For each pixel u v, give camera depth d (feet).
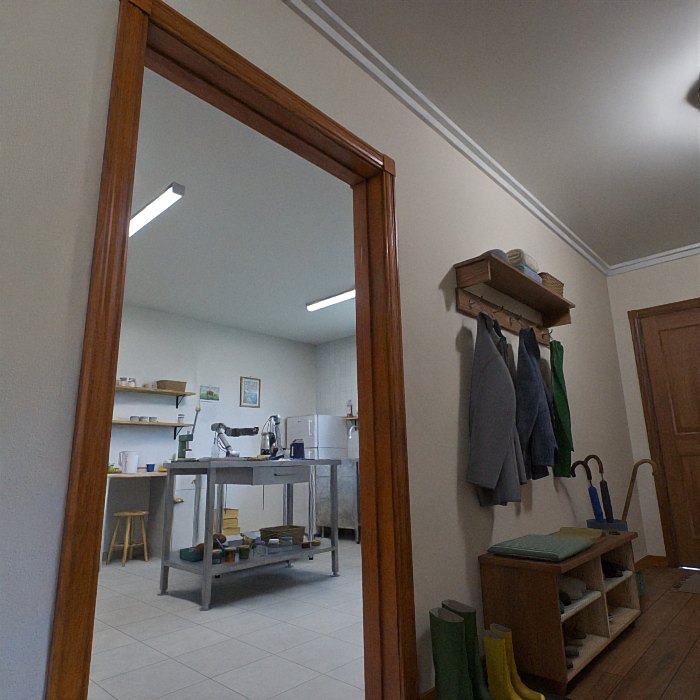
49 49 3.620
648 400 13.322
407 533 5.630
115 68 3.918
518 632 6.171
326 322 19.574
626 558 8.450
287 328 20.320
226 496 18.432
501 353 7.282
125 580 12.263
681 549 12.372
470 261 7.453
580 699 5.733
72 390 3.340
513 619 6.238
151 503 16.076
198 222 11.315
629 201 10.791
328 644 7.642
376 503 5.749
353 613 9.186
